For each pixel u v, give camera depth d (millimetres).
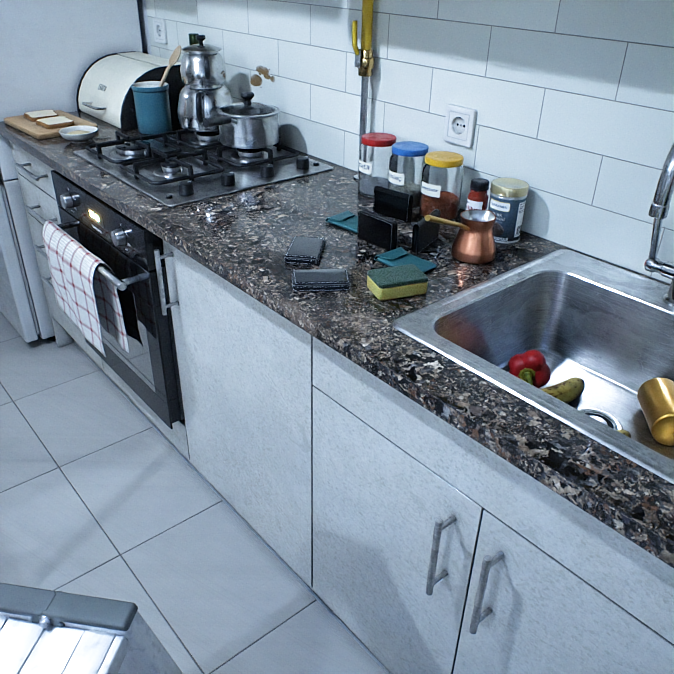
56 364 2605
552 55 1267
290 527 1519
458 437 964
